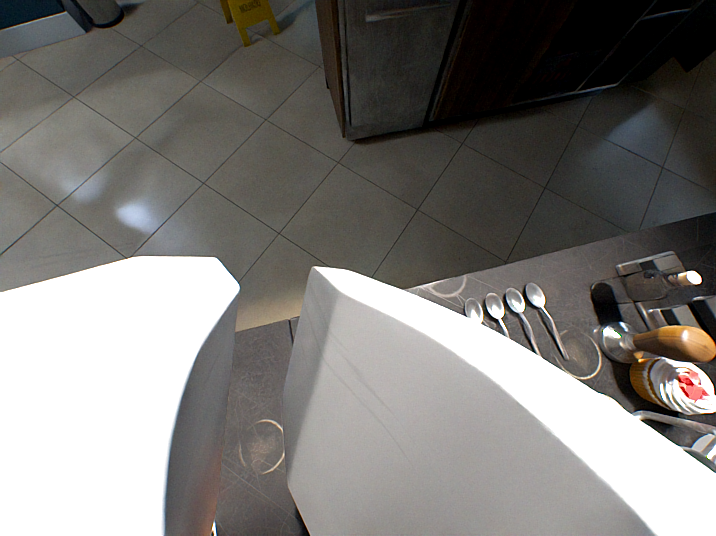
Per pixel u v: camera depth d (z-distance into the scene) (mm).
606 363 328
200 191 1417
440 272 1317
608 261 368
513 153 1538
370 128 1452
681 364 289
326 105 1609
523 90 1442
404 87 1212
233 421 300
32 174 1423
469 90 1301
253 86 1639
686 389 277
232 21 1797
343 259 1325
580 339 336
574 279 359
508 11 986
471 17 973
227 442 294
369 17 860
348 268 1312
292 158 1492
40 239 1318
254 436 297
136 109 1566
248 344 325
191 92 1613
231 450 292
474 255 1348
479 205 1433
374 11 893
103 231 1338
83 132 1510
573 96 1636
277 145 1515
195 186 1425
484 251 1356
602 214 1435
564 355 326
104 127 1523
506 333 325
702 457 206
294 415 72
